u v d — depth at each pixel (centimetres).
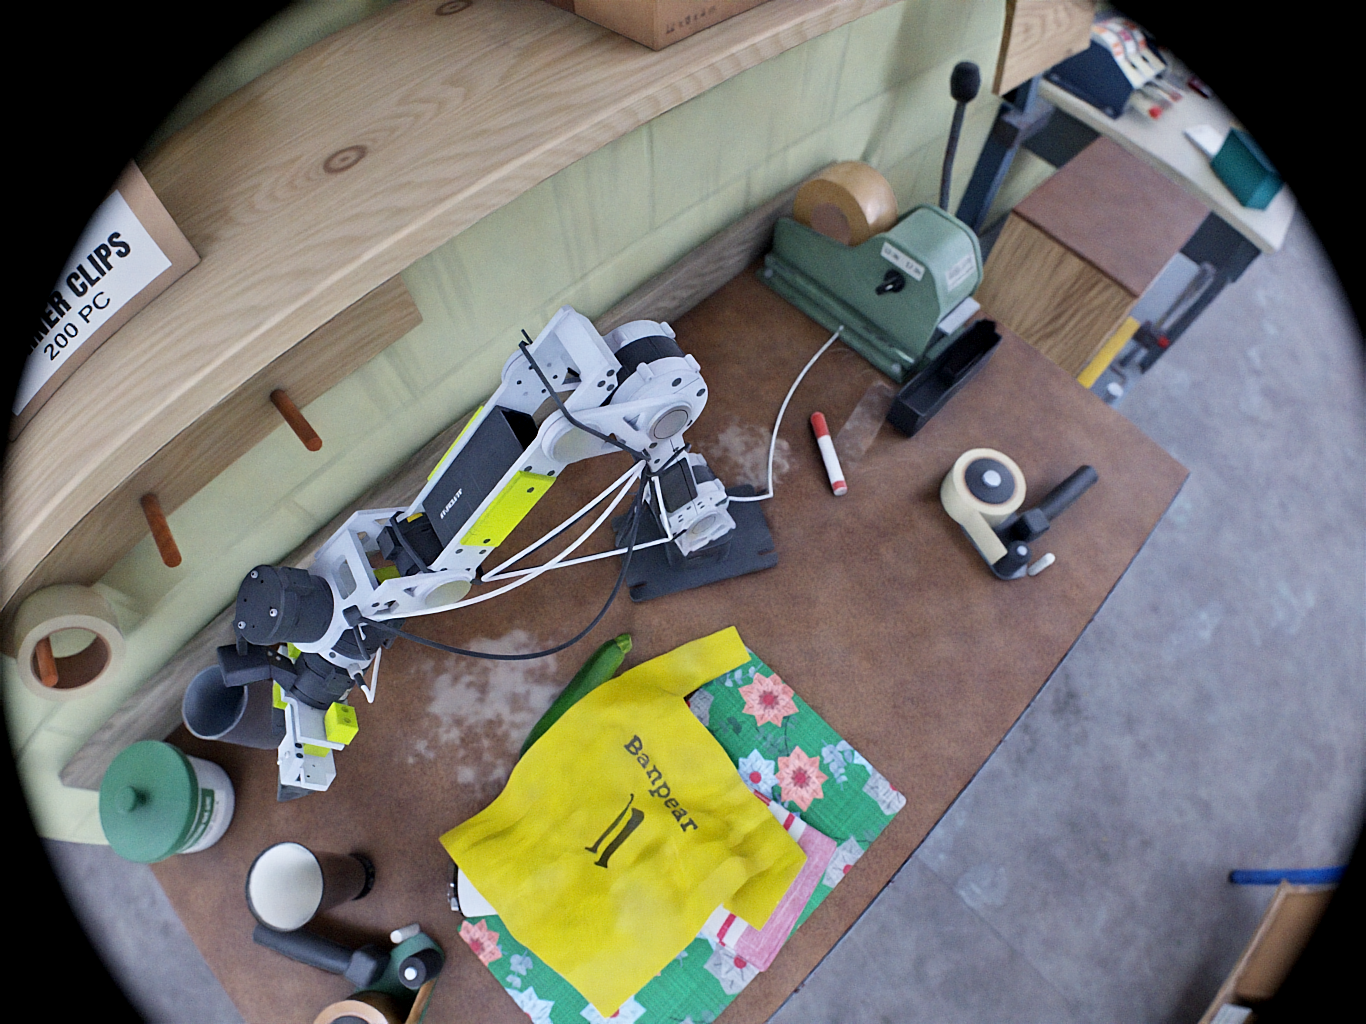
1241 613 174.9
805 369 95.9
